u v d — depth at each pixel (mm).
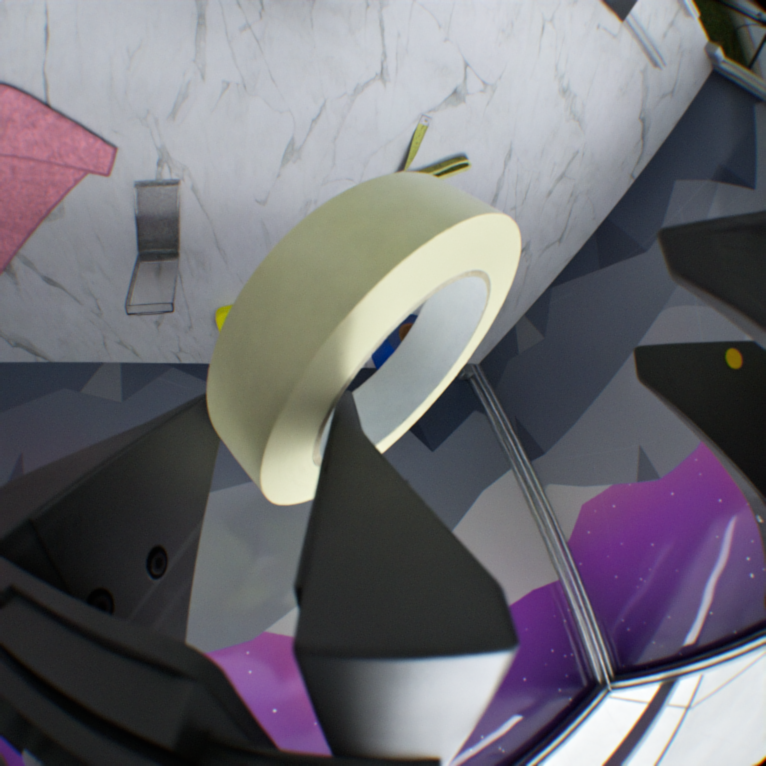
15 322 313
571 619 497
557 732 329
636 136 357
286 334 66
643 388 464
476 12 207
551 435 622
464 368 753
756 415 68
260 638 328
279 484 93
